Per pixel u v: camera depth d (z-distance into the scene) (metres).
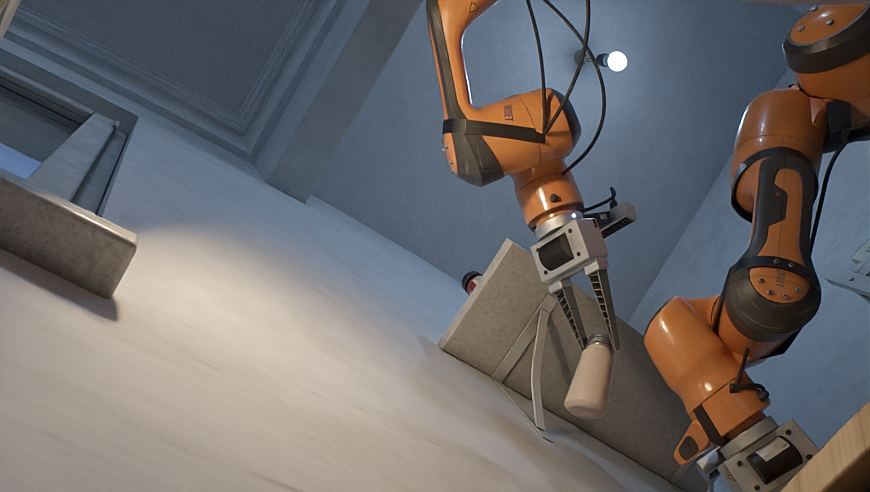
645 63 1.987
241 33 1.989
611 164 2.124
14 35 1.926
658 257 2.251
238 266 0.836
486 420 0.800
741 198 0.737
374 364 0.758
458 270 2.271
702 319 0.698
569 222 0.823
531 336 1.023
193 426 0.421
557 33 1.964
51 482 0.306
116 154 1.413
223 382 0.504
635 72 2.001
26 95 1.595
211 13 1.967
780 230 0.620
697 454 0.684
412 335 1.014
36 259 0.520
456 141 0.817
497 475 0.634
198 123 2.053
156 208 0.891
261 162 1.967
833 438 0.392
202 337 0.563
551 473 0.744
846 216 1.612
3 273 0.479
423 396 0.746
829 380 1.490
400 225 2.213
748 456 0.619
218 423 0.442
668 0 1.903
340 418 0.557
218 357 0.542
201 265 0.755
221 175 1.486
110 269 0.523
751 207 0.729
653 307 2.241
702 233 2.121
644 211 2.185
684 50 1.964
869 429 0.375
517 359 1.038
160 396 0.435
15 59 1.658
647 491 0.960
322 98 1.718
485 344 1.031
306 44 1.967
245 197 1.374
